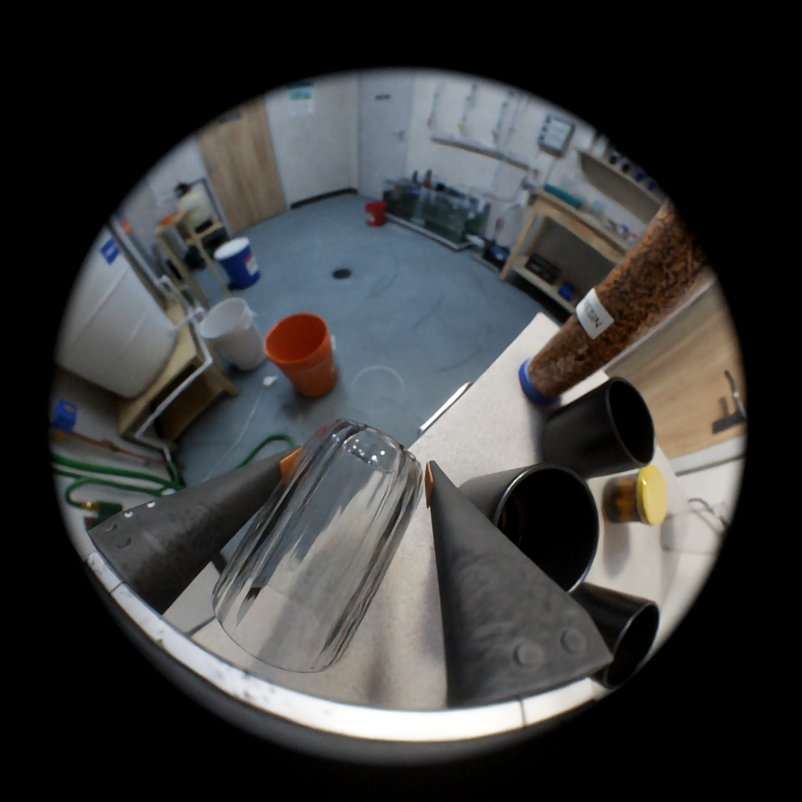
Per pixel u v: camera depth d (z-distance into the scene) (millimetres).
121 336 429
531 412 219
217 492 54
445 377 1258
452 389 1232
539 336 265
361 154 1810
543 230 1380
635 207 634
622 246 734
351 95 978
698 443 230
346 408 1143
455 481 187
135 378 569
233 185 1377
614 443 112
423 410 1170
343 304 1426
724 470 133
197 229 1313
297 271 1567
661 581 137
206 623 199
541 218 1322
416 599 147
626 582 145
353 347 1290
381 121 1253
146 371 608
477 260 1797
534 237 1471
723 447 148
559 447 167
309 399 1146
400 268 1638
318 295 1453
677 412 341
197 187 1083
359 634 132
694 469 212
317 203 2284
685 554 142
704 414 237
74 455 278
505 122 748
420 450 195
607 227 866
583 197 905
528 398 225
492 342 1397
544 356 190
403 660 124
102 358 381
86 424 384
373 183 2155
